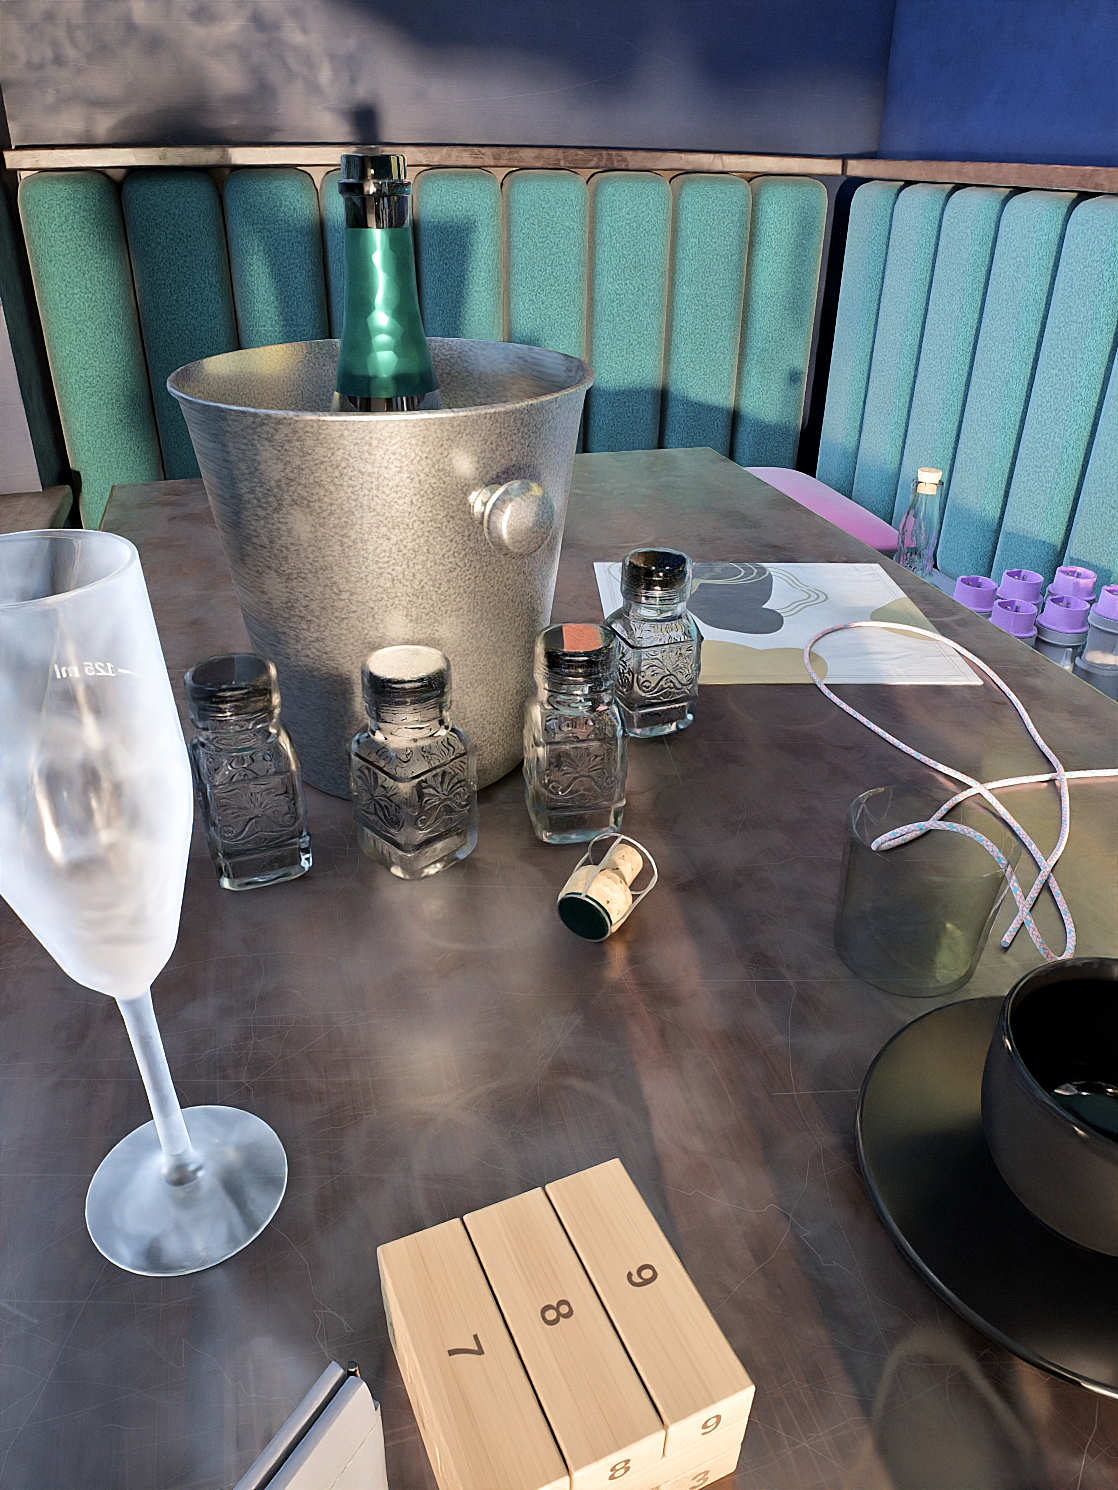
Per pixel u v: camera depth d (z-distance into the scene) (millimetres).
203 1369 284
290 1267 313
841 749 599
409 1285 263
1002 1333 276
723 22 1638
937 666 698
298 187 1470
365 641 473
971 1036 379
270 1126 360
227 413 417
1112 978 335
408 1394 279
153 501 998
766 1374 287
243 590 493
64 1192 333
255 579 476
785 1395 282
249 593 488
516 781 562
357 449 416
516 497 421
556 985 425
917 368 1607
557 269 1628
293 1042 395
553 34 1580
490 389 576
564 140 1663
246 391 540
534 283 1629
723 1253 320
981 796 557
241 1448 266
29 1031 395
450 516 444
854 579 840
